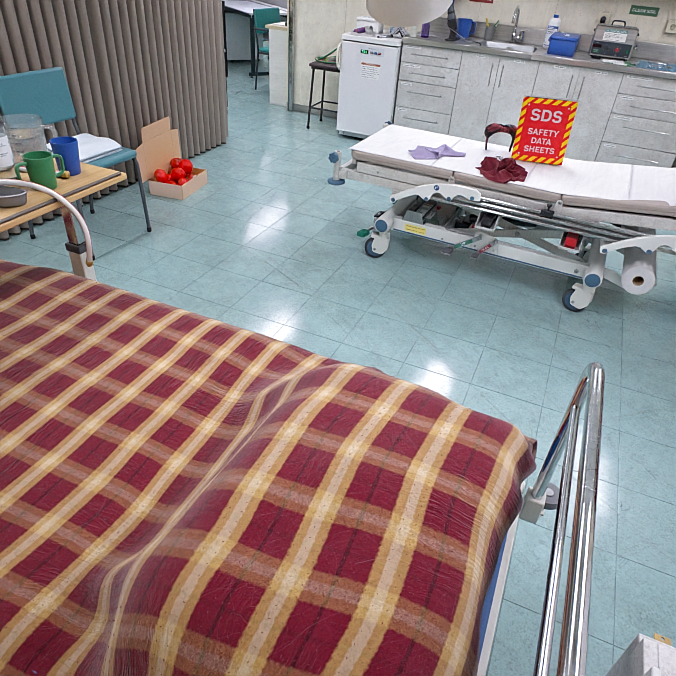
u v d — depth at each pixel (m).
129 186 3.780
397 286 2.899
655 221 2.378
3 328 1.398
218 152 4.485
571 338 2.605
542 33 4.461
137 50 3.501
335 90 5.429
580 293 2.717
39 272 1.638
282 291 2.784
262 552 0.714
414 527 0.752
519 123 2.778
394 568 0.702
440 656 0.648
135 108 3.643
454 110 4.549
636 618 1.505
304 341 2.450
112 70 3.381
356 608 0.657
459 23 4.574
